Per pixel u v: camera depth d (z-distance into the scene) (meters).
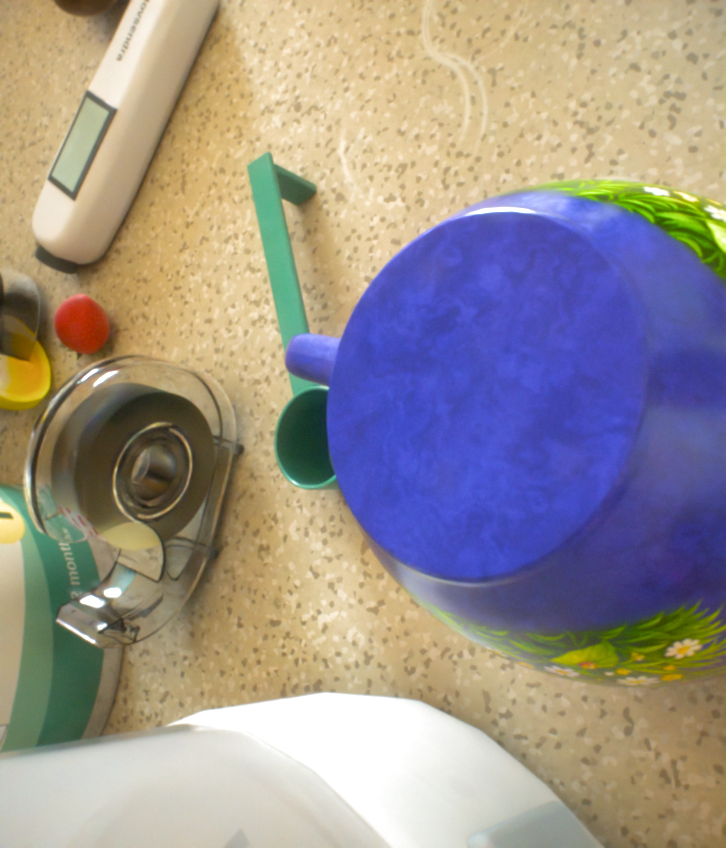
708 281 0.141
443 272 0.158
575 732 0.261
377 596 0.306
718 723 0.239
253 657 0.335
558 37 0.293
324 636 0.317
